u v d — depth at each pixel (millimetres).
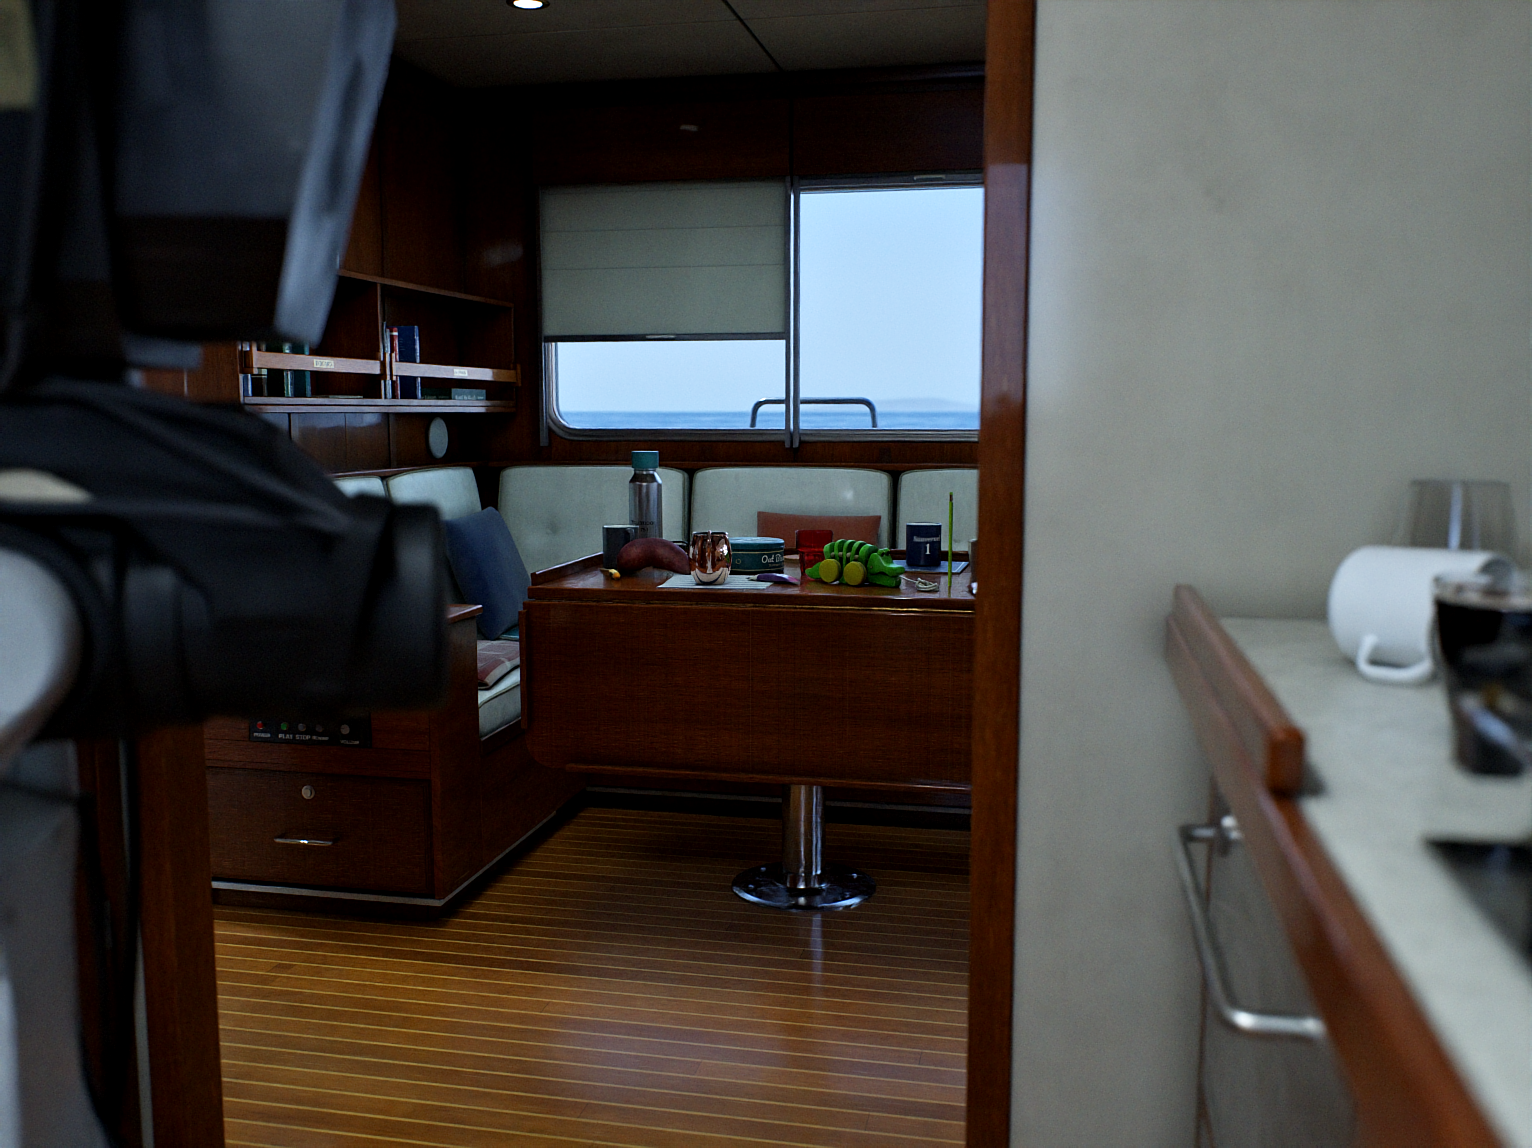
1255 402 1148
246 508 629
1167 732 1197
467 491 3993
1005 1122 1264
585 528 4082
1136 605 1189
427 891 2834
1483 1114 339
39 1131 702
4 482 1415
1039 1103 1262
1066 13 1143
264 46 595
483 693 3075
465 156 4179
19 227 579
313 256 689
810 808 3035
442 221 4080
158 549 643
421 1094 2159
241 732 2875
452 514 3859
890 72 3880
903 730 2593
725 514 4001
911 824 3567
